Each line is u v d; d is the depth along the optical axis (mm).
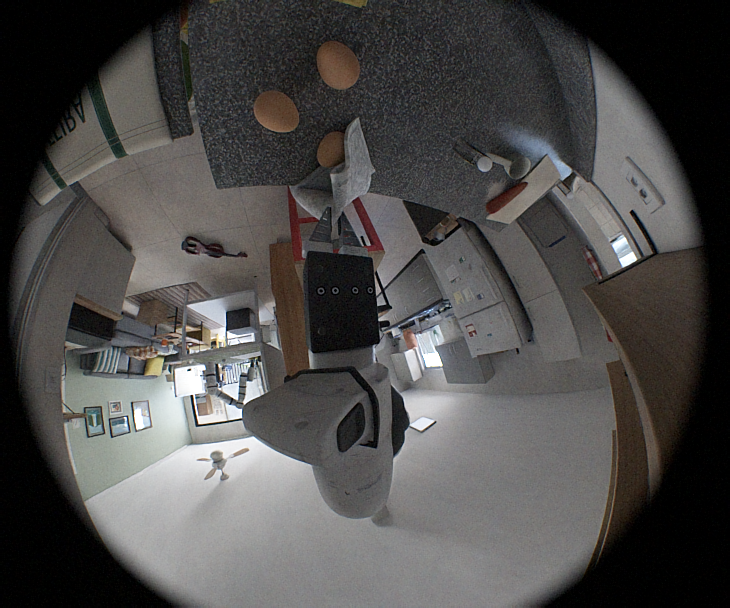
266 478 1276
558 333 872
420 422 1939
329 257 126
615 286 116
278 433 56
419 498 763
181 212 686
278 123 106
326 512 785
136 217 488
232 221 964
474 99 113
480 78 79
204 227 885
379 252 638
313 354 119
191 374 2602
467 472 829
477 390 2081
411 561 290
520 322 1198
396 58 72
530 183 278
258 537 466
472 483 702
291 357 988
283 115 99
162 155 343
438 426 1714
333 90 105
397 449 146
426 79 96
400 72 89
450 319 2398
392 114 145
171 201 583
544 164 207
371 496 89
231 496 876
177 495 611
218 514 586
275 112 94
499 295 1219
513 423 1076
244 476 1276
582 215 457
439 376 2864
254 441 2409
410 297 2578
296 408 73
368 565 308
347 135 126
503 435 1010
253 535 474
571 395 821
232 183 173
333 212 149
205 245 1000
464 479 775
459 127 162
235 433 2656
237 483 1116
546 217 982
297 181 215
